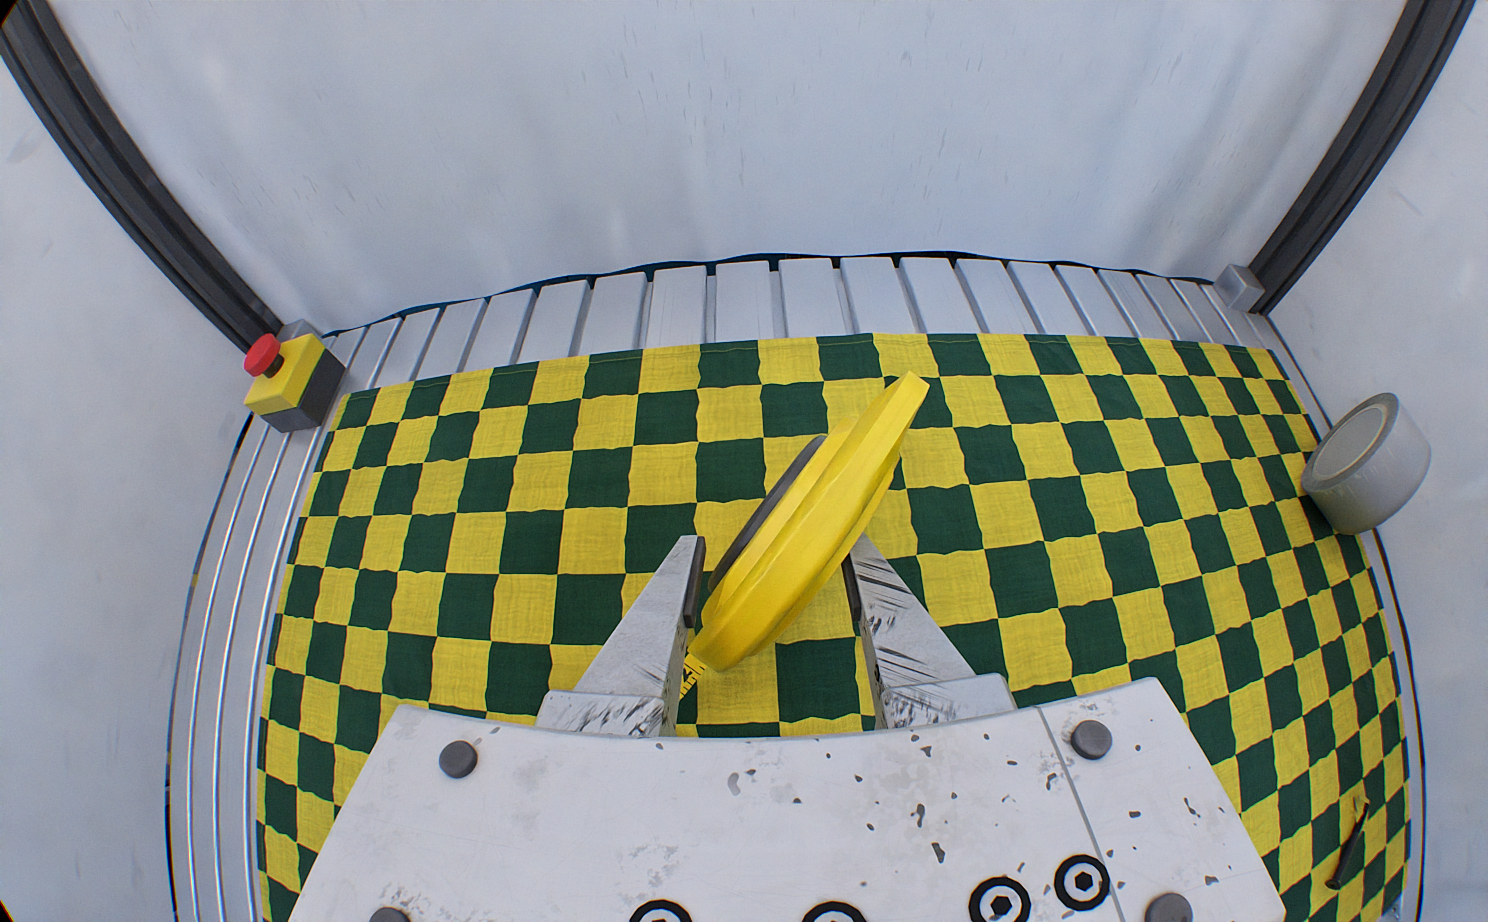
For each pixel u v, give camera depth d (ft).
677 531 0.862
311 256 0.951
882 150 0.930
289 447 1.018
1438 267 0.402
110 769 0.350
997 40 0.683
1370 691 0.526
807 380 1.009
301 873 0.498
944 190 1.039
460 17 0.572
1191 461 0.874
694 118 0.855
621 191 1.014
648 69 0.754
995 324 1.079
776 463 0.919
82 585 0.424
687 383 1.020
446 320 1.192
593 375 1.046
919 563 0.808
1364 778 0.428
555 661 0.754
